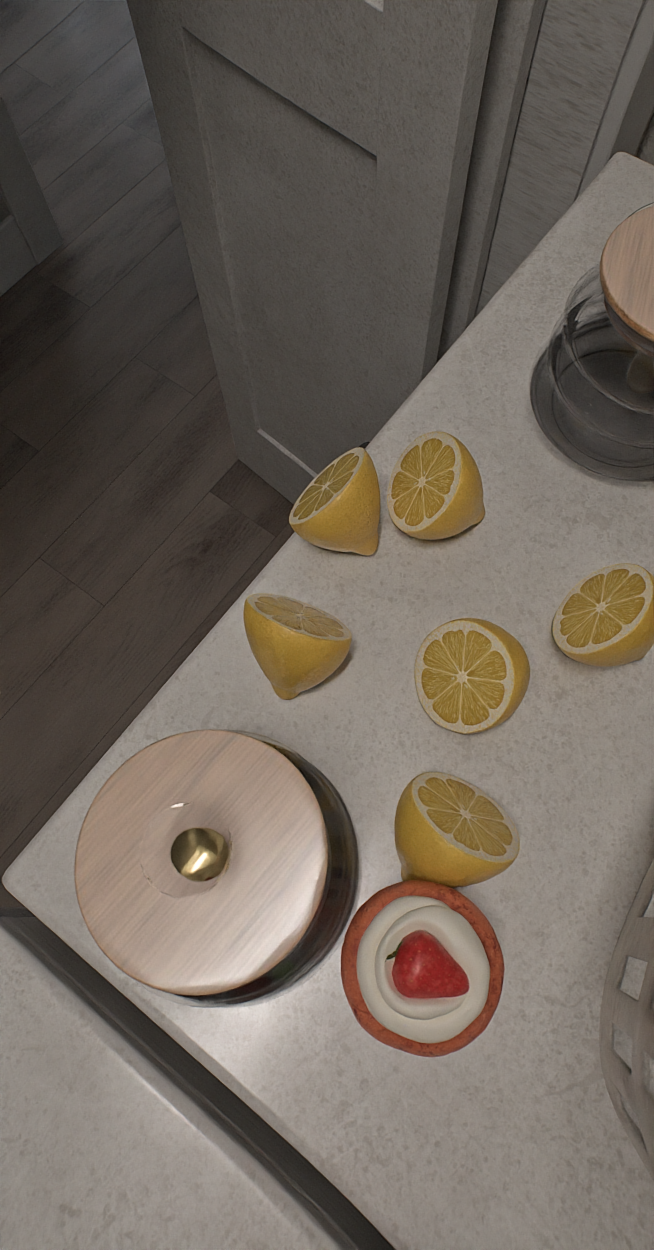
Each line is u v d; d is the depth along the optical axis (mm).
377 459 503
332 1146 367
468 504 440
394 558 477
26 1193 364
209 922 291
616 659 409
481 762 431
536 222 806
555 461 501
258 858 299
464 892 407
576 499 490
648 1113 279
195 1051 383
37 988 393
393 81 636
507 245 854
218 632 462
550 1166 364
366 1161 365
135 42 2118
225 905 293
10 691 1465
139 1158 367
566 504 489
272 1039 384
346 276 896
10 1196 364
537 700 444
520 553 477
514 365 528
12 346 1757
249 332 1180
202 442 1659
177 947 288
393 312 867
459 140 639
